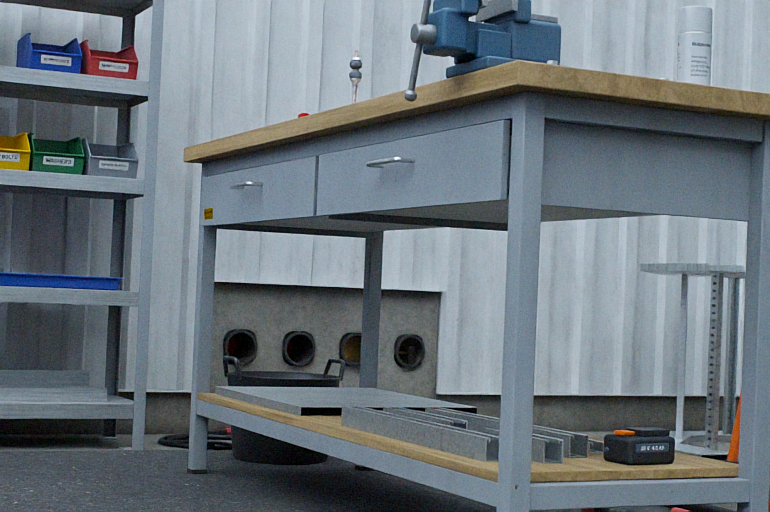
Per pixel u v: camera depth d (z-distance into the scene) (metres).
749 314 2.439
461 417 2.830
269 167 3.214
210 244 3.682
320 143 2.981
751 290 2.437
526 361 2.208
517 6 2.288
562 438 2.500
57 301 4.029
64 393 4.096
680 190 2.386
